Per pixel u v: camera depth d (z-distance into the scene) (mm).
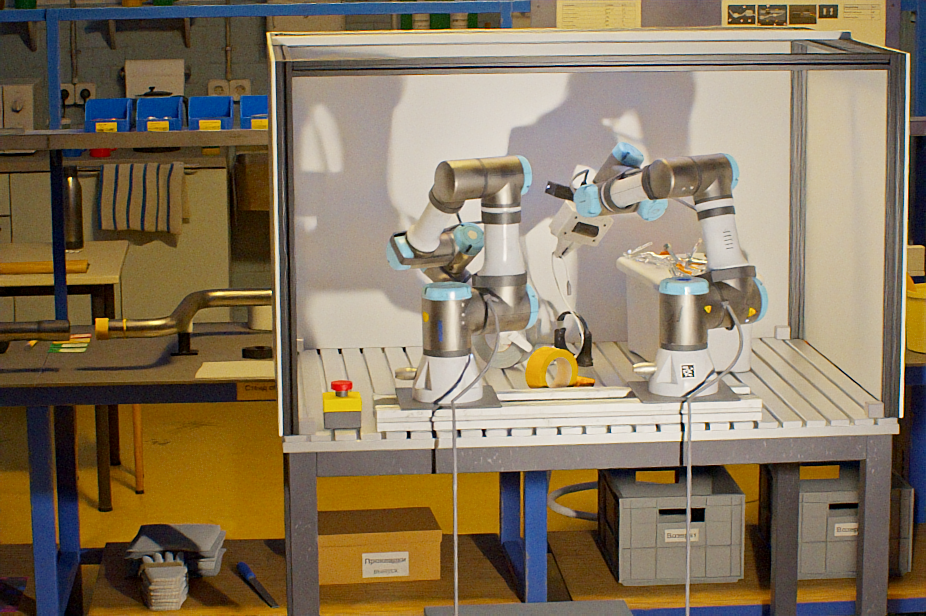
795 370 4969
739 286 4538
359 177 5156
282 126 4306
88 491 7736
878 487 4522
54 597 5553
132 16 6008
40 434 5486
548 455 4454
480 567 5983
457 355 4445
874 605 4561
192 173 9019
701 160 4552
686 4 6102
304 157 5138
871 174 4657
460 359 4447
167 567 5718
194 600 5717
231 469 8022
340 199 5160
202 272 9084
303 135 5130
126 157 9039
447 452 4436
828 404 4613
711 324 4510
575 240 4881
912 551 6069
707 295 4489
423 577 5876
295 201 5152
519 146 5175
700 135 5205
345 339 5212
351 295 5197
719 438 4467
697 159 4550
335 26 9306
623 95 5176
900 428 6726
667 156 5207
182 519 7390
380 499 7620
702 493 6173
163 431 8585
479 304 4459
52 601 5554
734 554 5810
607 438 4448
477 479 7865
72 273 7366
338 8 6043
